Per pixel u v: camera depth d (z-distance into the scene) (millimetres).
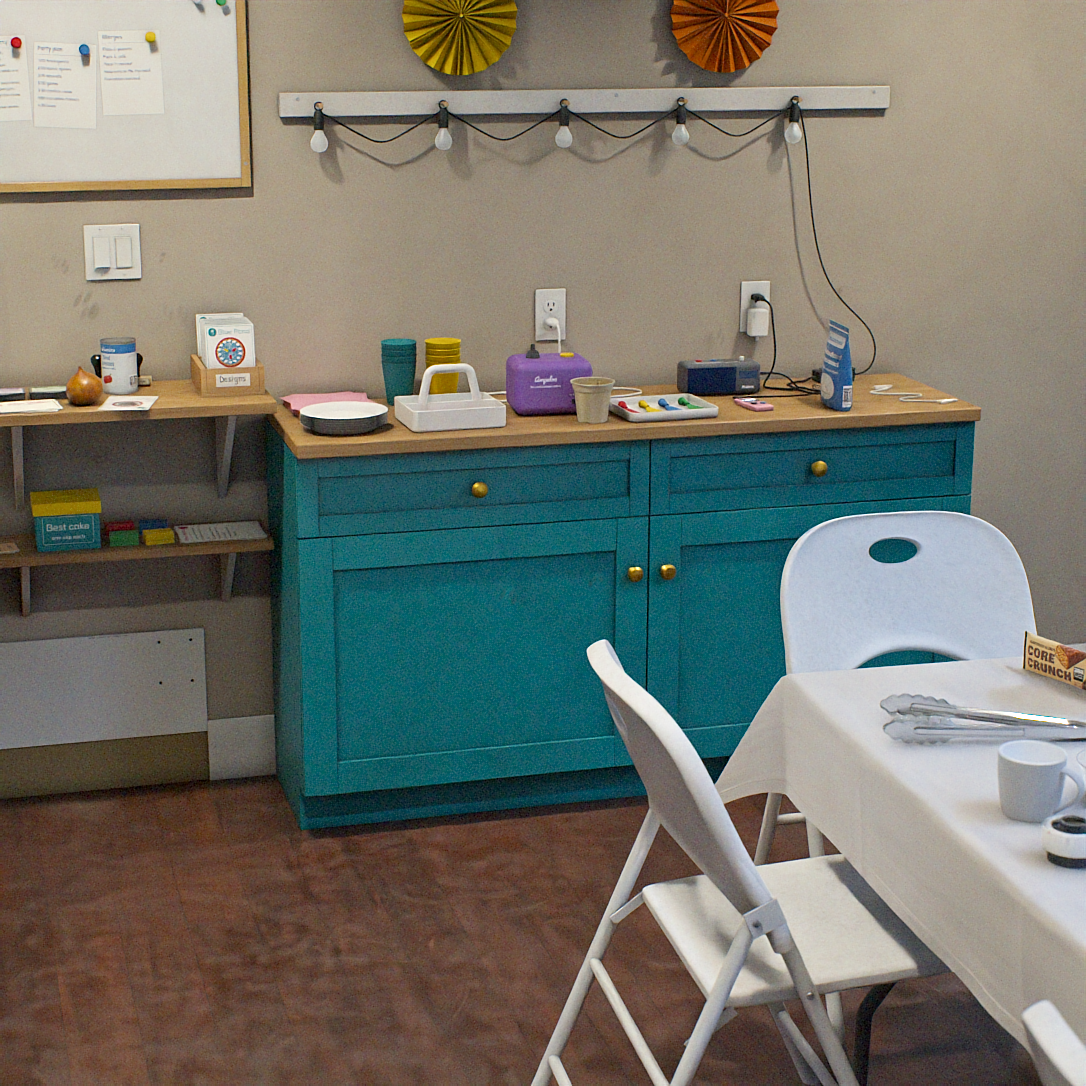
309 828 4568
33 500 4466
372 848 4470
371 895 4242
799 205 4903
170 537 4530
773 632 4684
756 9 4726
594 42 4682
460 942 4037
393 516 4376
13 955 3978
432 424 4380
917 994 3836
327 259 4640
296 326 4657
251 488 4718
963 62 4926
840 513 4649
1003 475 5216
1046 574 5317
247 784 4821
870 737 2979
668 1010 3774
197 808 4682
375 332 4708
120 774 4792
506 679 4540
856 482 4641
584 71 4691
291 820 4617
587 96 4691
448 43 4562
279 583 4626
